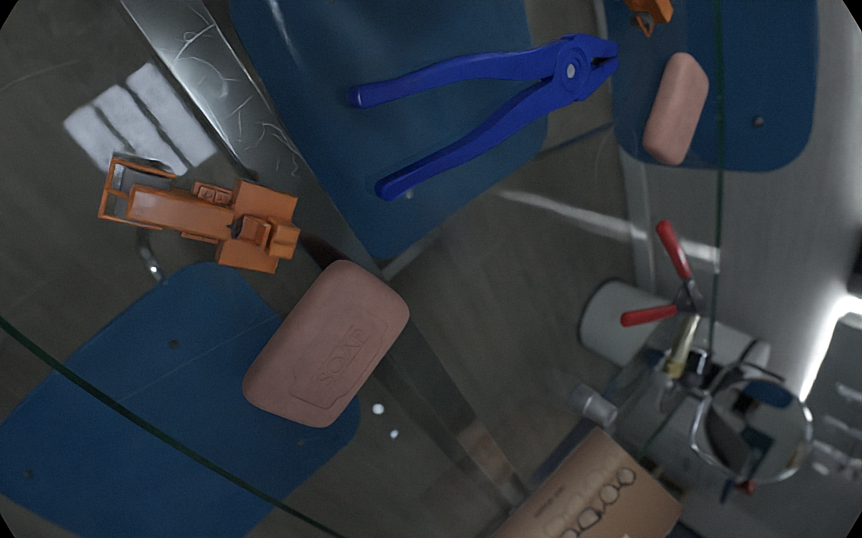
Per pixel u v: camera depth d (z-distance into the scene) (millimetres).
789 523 2421
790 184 1188
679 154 371
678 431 1991
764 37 420
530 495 495
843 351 1282
